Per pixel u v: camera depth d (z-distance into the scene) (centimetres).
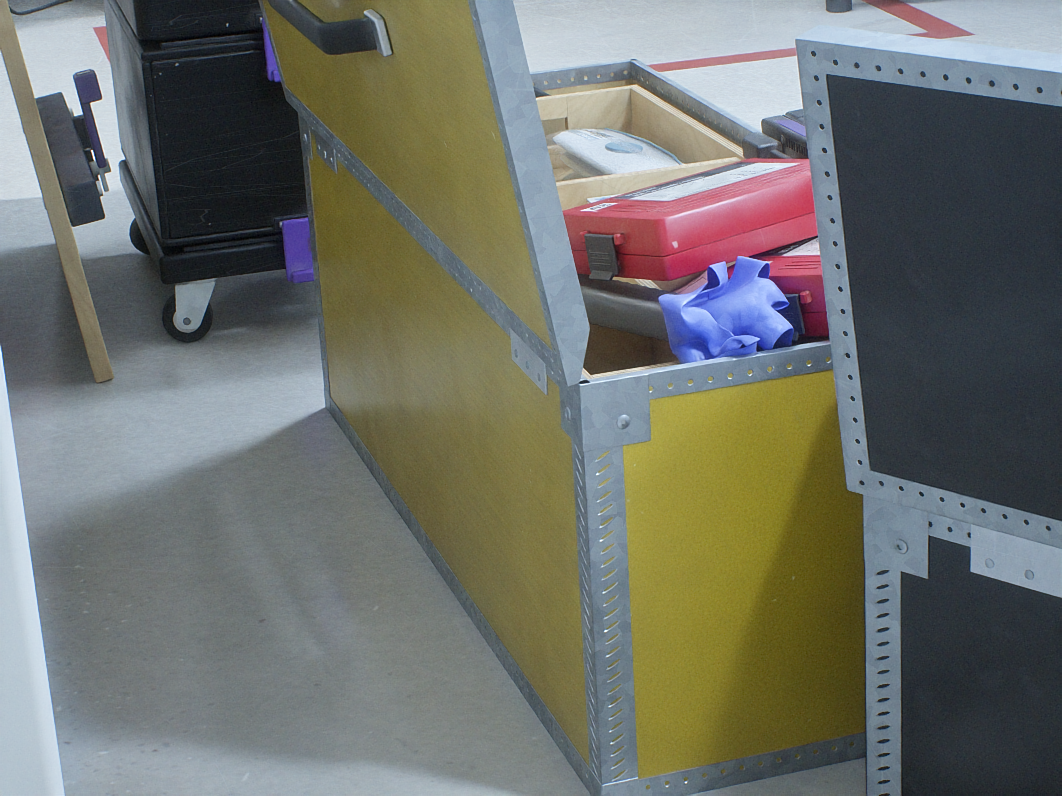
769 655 150.2
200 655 174.2
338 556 189.1
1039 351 117.6
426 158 158.4
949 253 118.7
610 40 358.2
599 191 187.9
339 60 178.2
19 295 257.4
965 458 124.1
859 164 120.1
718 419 143.8
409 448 188.7
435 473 181.2
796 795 150.9
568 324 138.3
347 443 211.6
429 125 153.8
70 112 261.2
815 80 119.6
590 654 147.3
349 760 158.4
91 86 235.7
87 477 207.6
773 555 148.0
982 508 124.8
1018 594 126.3
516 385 154.4
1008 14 359.2
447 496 178.5
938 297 120.5
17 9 407.8
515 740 159.6
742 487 145.8
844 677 152.5
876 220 121.0
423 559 187.6
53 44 379.0
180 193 230.9
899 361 124.2
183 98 227.9
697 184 157.4
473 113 140.3
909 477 127.4
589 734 150.5
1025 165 113.2
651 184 189.0
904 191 118.9
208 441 214.0
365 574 185.6
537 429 151.2
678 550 145.9
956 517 126.3
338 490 201.6
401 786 154.8
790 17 366.0
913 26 355.2
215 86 228.3
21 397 227.5
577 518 145.3
